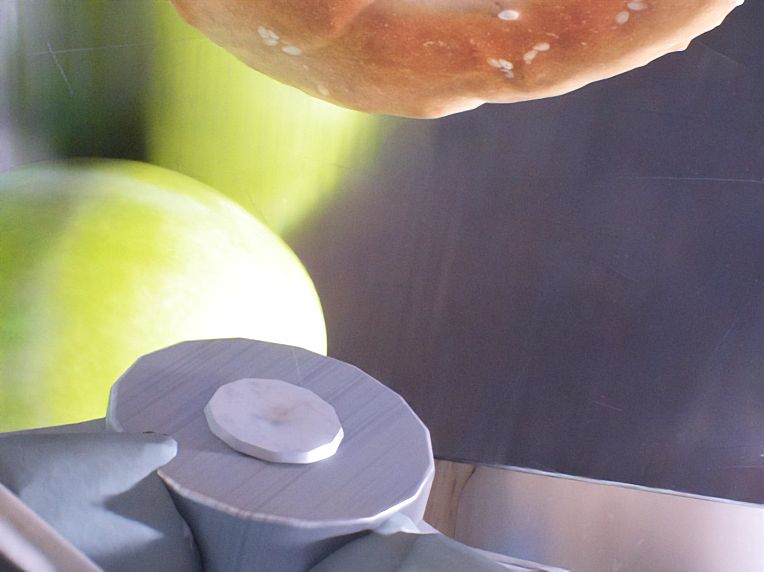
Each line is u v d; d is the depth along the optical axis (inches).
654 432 14.89
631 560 20.30
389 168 13.15
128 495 4.04
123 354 11.52
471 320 14.18
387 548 4.12
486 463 15.43
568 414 14.85
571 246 13.50
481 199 13.26
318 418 4.35
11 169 12.50
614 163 12.87
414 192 13.29
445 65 10.97
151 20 12.41
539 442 15.14
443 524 23.43
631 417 14.79
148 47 12.58
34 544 2.44
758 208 13.02
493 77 10.99
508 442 15.19
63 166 12.38
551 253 13.57
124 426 4.21
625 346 14.20
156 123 13.08
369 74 11.10
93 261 11.71
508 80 10.99
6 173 12.42
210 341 4.56
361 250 13.77
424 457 4.35
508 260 13.67
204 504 4.06
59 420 11.46
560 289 13.83
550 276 13.74
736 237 13.24
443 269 13.82
